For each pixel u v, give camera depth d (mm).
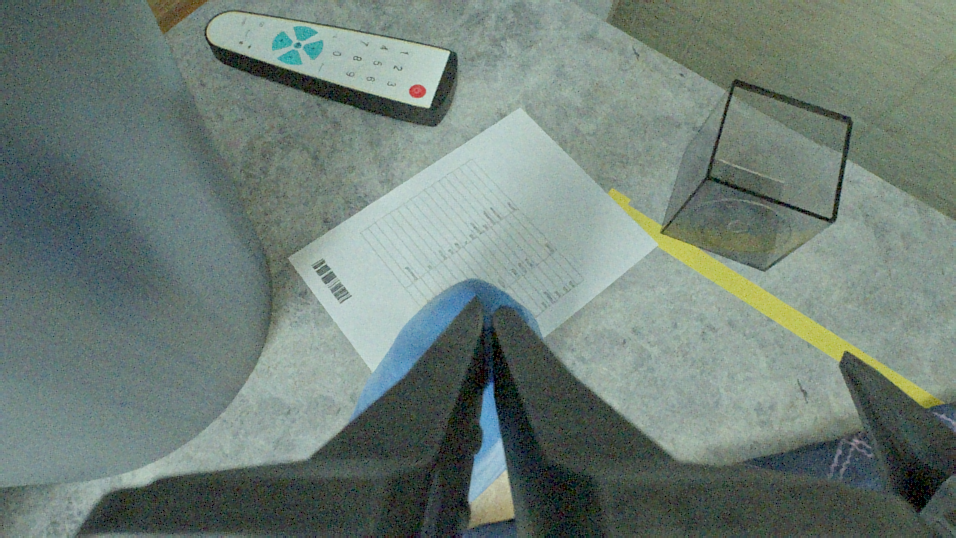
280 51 428
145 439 286
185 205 218
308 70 422
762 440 351
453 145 426
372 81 418
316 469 58
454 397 85
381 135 427
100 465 283
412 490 62
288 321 369
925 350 378
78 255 165
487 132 430
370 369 359
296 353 361
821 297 389
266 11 469
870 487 322
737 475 53
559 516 66
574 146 429
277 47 429
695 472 55
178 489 51
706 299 386
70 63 141
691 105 448
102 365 205
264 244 389
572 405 82
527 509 88
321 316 371
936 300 392
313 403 350
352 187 409
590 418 79
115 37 161
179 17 1410
